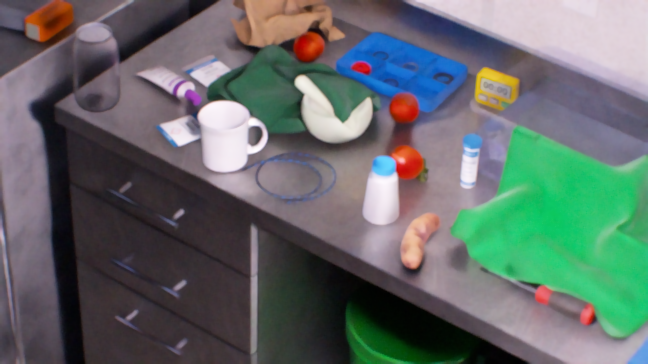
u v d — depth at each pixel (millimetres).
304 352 3166
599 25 2867
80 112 2944
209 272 2946
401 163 2757
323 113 2924
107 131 2900
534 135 2686
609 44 2874
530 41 2983
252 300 2913
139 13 3304
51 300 3444
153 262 3040
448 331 3264
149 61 3086
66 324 3526
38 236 3317
